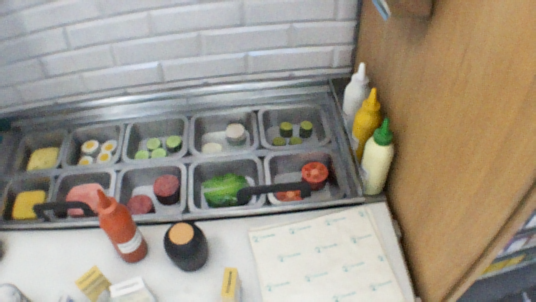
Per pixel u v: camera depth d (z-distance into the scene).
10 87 0.974
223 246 0.802
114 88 1.043
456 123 0.560
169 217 0.820
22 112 1.030
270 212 0.854
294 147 1.005
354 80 0.907
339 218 0.837
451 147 0.584
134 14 0.891
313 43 1.017
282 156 0.992
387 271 0.751
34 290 0.714
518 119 0.403
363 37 0.964
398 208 0.844
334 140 1.040
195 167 0.970
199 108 1.105
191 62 1.017
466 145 0.536
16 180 0.943
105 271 0.757
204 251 0.734
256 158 0.983
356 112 0.890
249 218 0.846
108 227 0.670
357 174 0.944
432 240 0.674
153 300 0.695
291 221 0.835
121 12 0.877
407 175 0.779
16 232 0.807
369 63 0.946
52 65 0.948
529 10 0.348
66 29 0.883
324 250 0.788
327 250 0.788
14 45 0.876
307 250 0.789
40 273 0.742
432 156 0.656
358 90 0.914
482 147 0.492
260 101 1.112
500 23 0.409
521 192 0.417
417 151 0.719
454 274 0.588
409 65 0.710
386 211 0.850
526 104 0.384
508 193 0.435
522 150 0.401
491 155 0.471
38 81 0.981
